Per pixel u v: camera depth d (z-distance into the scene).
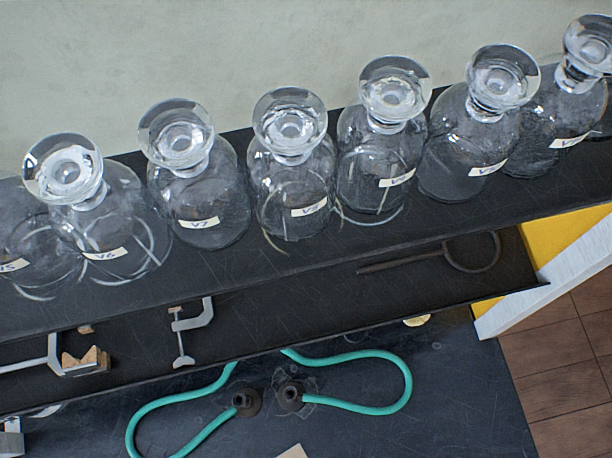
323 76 0.971
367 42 0.911
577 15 0.983
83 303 0.477
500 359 1.127
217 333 0.798
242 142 0.527
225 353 0.790
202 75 0.888
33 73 0.792
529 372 1.913
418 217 0.504
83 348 0.790
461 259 0.837
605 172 0.520
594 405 1.881
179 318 0.790
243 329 0.801
